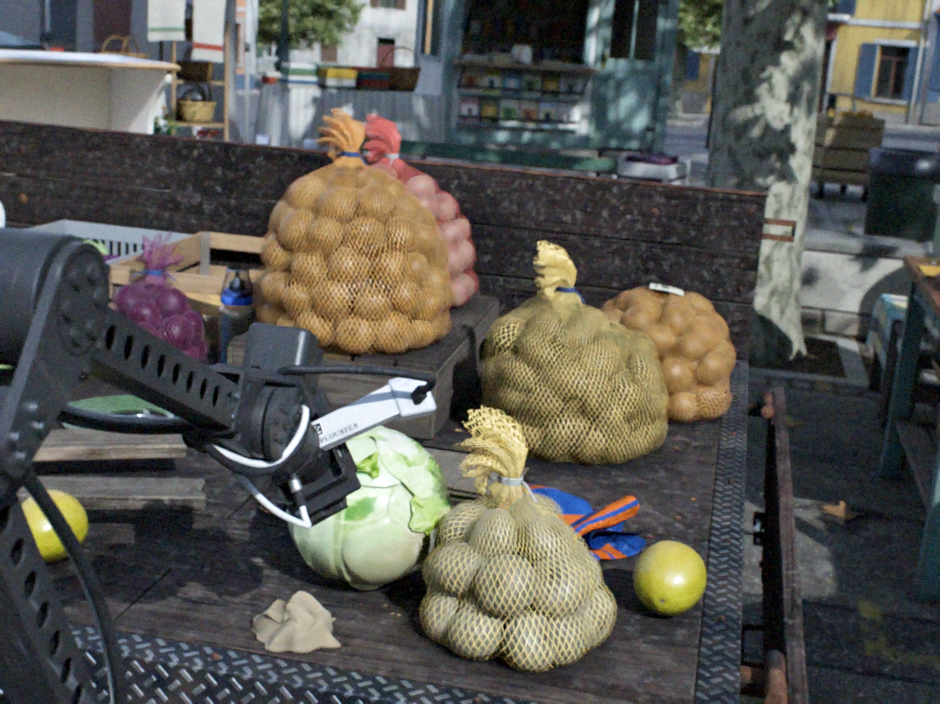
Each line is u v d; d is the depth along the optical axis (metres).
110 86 3.866
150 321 2.273
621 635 1.465
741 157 6.116
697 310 2.387
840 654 3.321
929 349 4.764
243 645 1.374
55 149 2.967
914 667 3.282
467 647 1.356
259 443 1.043
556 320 2.013
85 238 2.964
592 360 1.988
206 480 1.835
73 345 0.677
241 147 2.877
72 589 1.472
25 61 3.333
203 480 1.681
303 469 1.176
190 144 2.899
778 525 1.997
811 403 5.616
